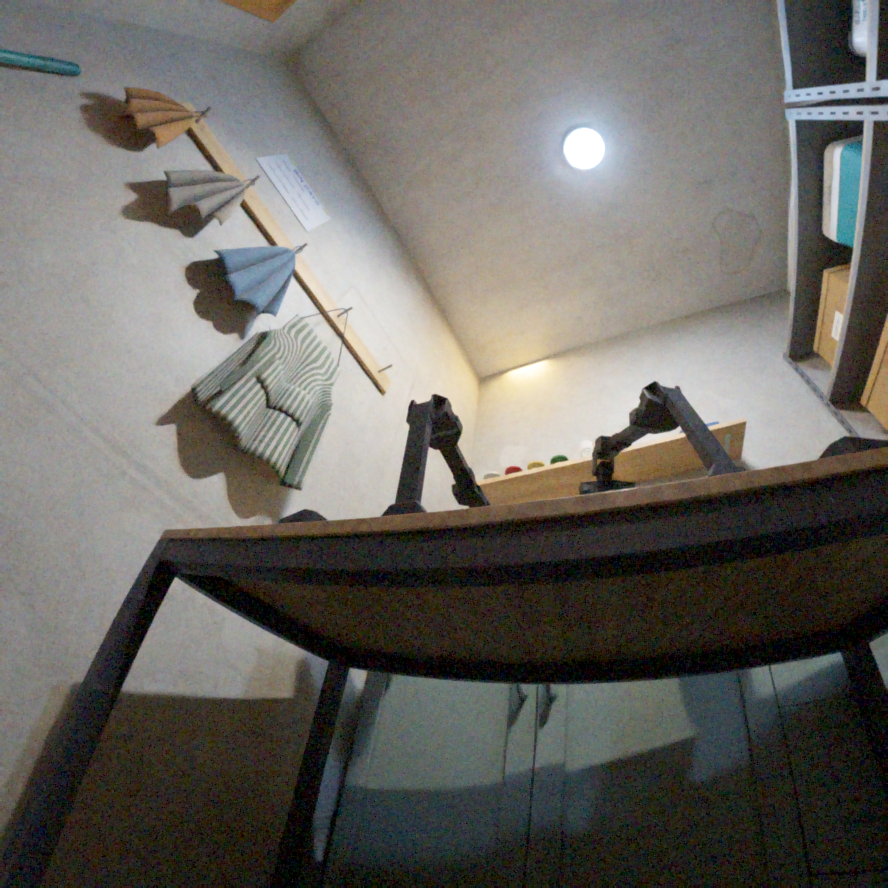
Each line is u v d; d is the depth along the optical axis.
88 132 0.414
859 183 0.547
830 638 0.352
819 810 0.255
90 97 0.405
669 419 0.633
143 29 0.489
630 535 0.197
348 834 0.538
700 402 1.341
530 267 1.751
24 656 0.280
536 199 1.483
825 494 0.153
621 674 0.472
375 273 1.393
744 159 1.085
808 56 0.465
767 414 1.122
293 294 0.928
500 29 0.943
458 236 1.689
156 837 0.319
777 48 0.708
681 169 1.213
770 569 0.243
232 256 0.674
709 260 1.486
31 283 0.353
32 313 0.356
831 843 0.221
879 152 0.419
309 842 0.523
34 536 0.332
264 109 0.911
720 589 0.279
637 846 0.353
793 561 0.230
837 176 0.606
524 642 0.451
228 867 0.378
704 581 0.269
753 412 1.165
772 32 0.680
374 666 0.634
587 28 0.880
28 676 0.276
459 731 0.626
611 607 0.329
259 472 0.725
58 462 0.379
